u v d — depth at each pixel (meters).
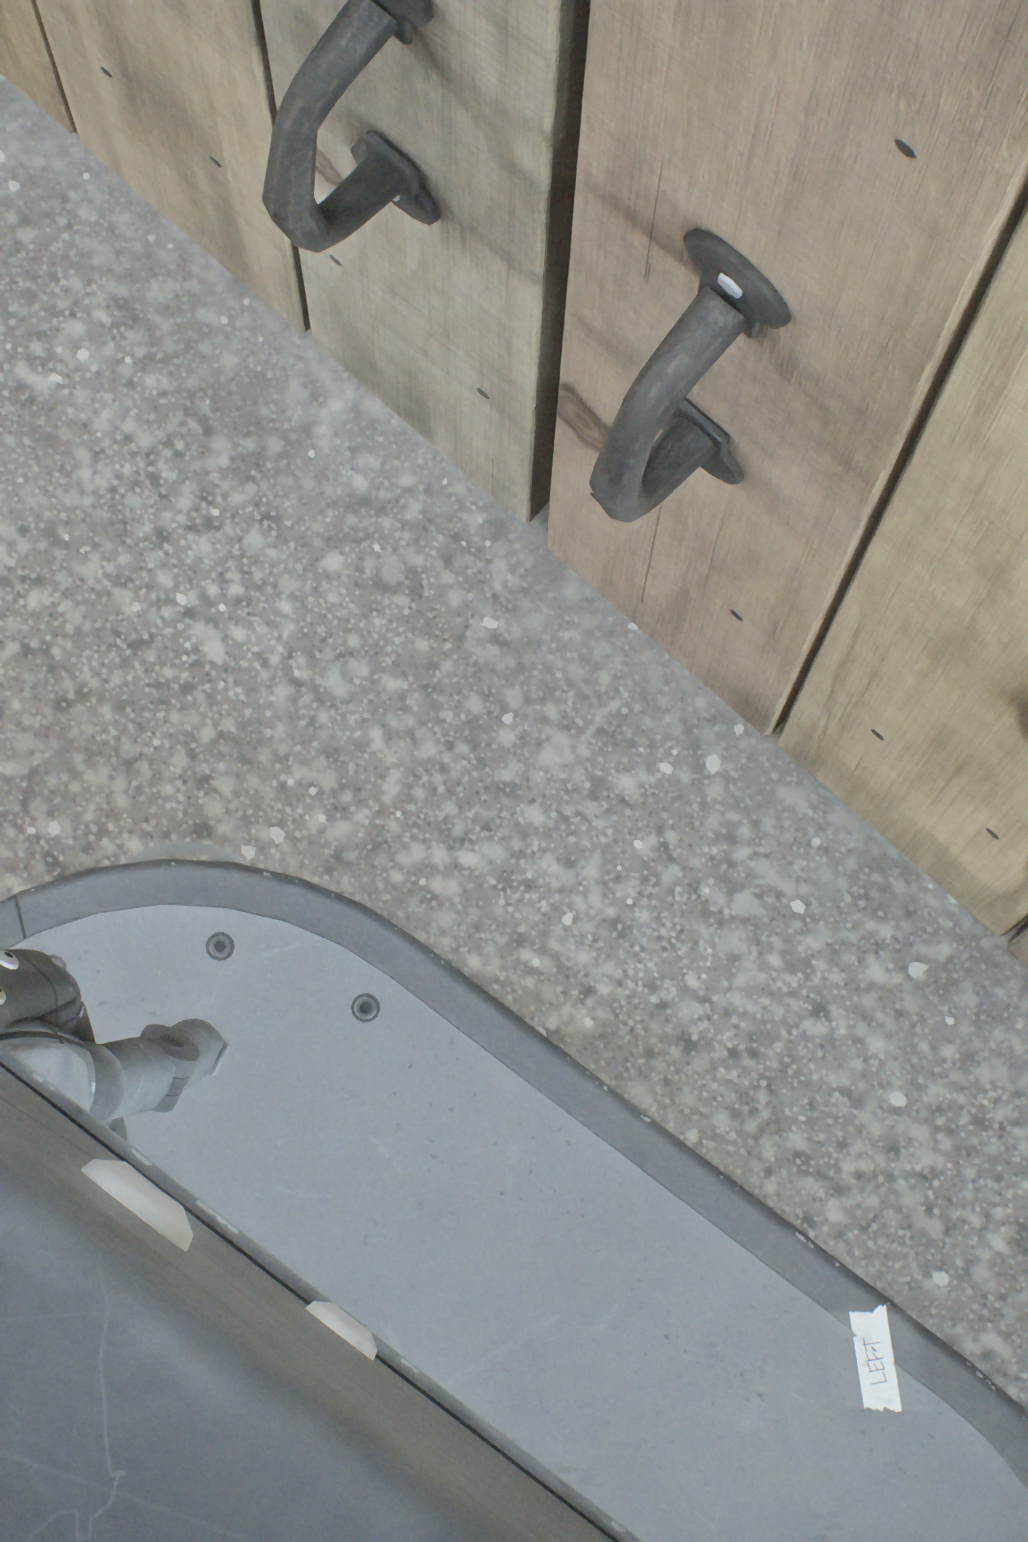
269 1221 1.194
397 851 1.461
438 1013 1.204
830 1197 1.443
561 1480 0.268
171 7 1.121
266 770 1.466
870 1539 1.180
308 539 1.478
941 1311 1.437
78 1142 0.211
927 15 0.693
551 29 0.873
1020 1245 1.440
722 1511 1.182
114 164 1.386
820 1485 1.183
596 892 1.459
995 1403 1.187
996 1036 1.451
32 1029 0.849
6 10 1.301
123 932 1.207
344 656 1.472
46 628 1.474
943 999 1.453
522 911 1.458
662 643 1.366
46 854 1.461
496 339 1.169
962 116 0.722
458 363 1.238
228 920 1.208
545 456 1.301
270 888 1.210
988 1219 1.441
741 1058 1.450
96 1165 0.157
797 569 1.122
